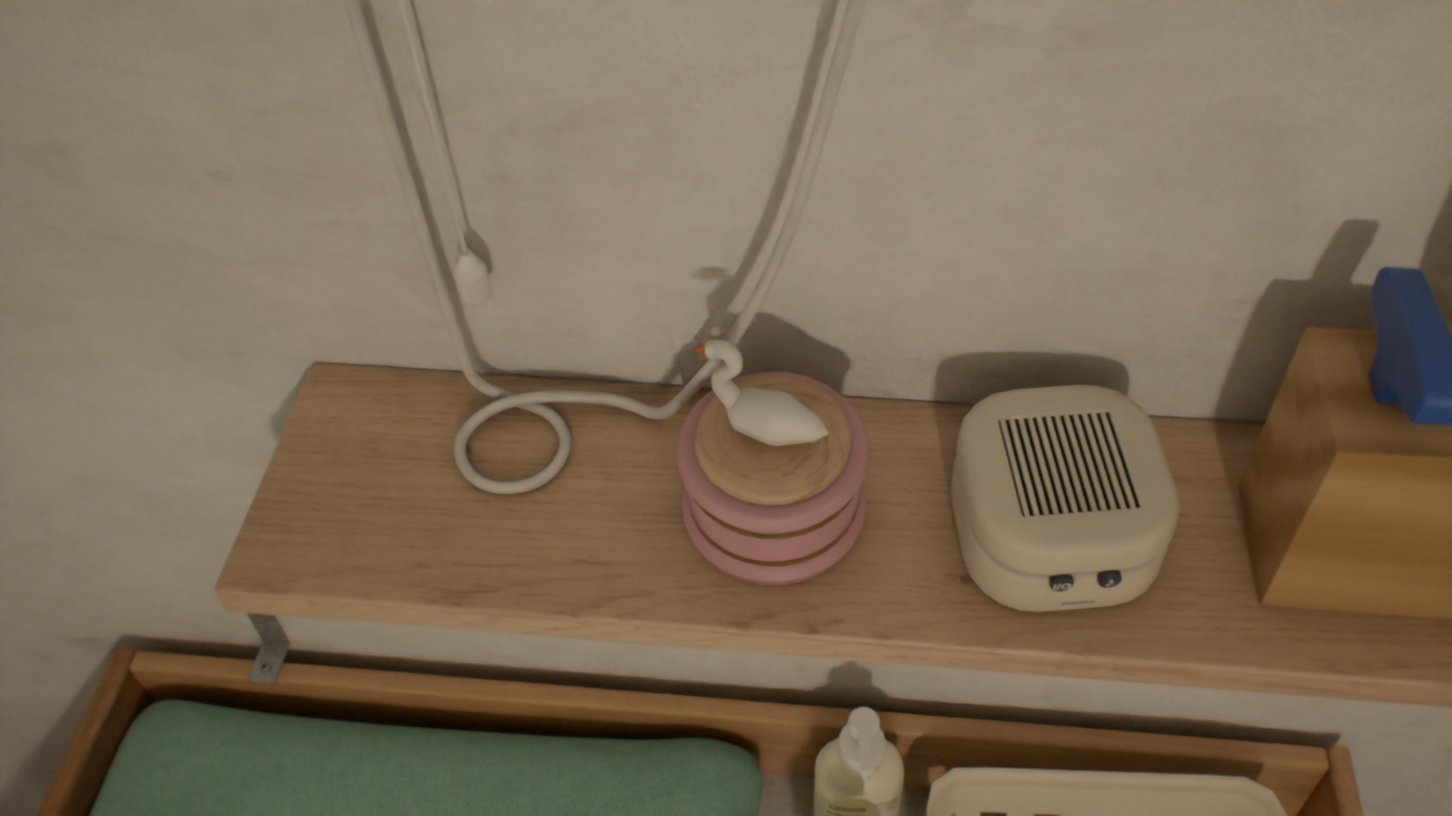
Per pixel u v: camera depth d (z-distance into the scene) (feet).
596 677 3.376
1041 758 3.236
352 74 2.000
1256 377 2.310
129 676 3.363
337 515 2.273
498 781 3.127
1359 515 1.930
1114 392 2.195
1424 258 2.071
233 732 3.216
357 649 3.385
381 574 2.190
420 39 1.940
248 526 2.259
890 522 2.250
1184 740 3.185
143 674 3.361
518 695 3.284
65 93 2.082
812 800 3.415
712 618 2.126
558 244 2.228
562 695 3.283
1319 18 1.775
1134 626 2.108
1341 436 1.846
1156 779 3.043
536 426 2.403
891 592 2.156
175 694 3.431
